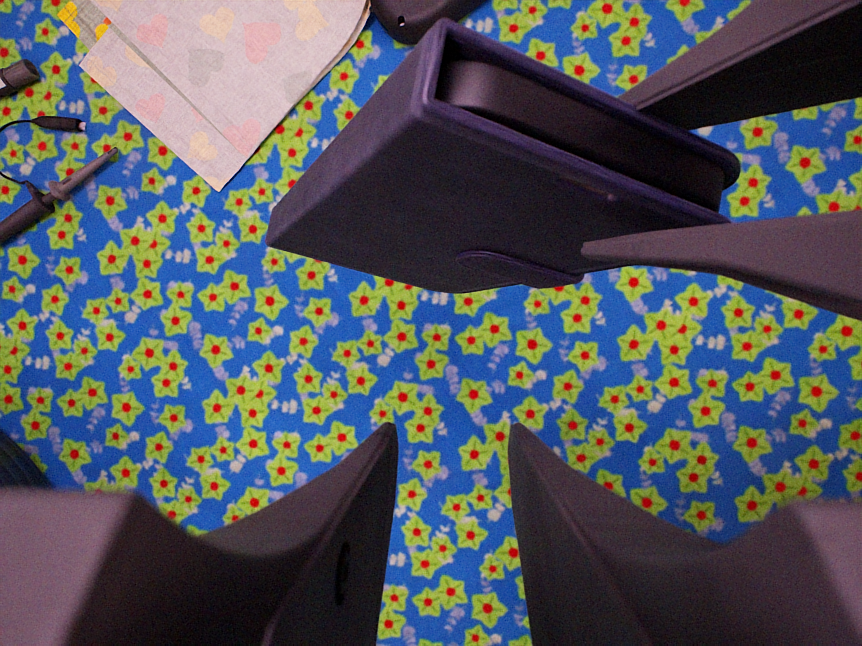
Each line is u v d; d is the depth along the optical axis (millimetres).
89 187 440
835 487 402
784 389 403
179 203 435
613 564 65
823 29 90
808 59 101
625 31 405
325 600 76
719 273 133
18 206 445
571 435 416
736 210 403
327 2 416
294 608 63
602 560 69
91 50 435
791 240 92
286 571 63
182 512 442
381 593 126
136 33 429
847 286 85
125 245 439
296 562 66
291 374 432
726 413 407
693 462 410
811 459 403
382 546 124
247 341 434
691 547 68
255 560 54
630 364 411
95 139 439
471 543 424
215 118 426
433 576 427
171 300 438
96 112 438
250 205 431
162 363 440
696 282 406
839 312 124
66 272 444
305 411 432
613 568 65
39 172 443
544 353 416
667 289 408
